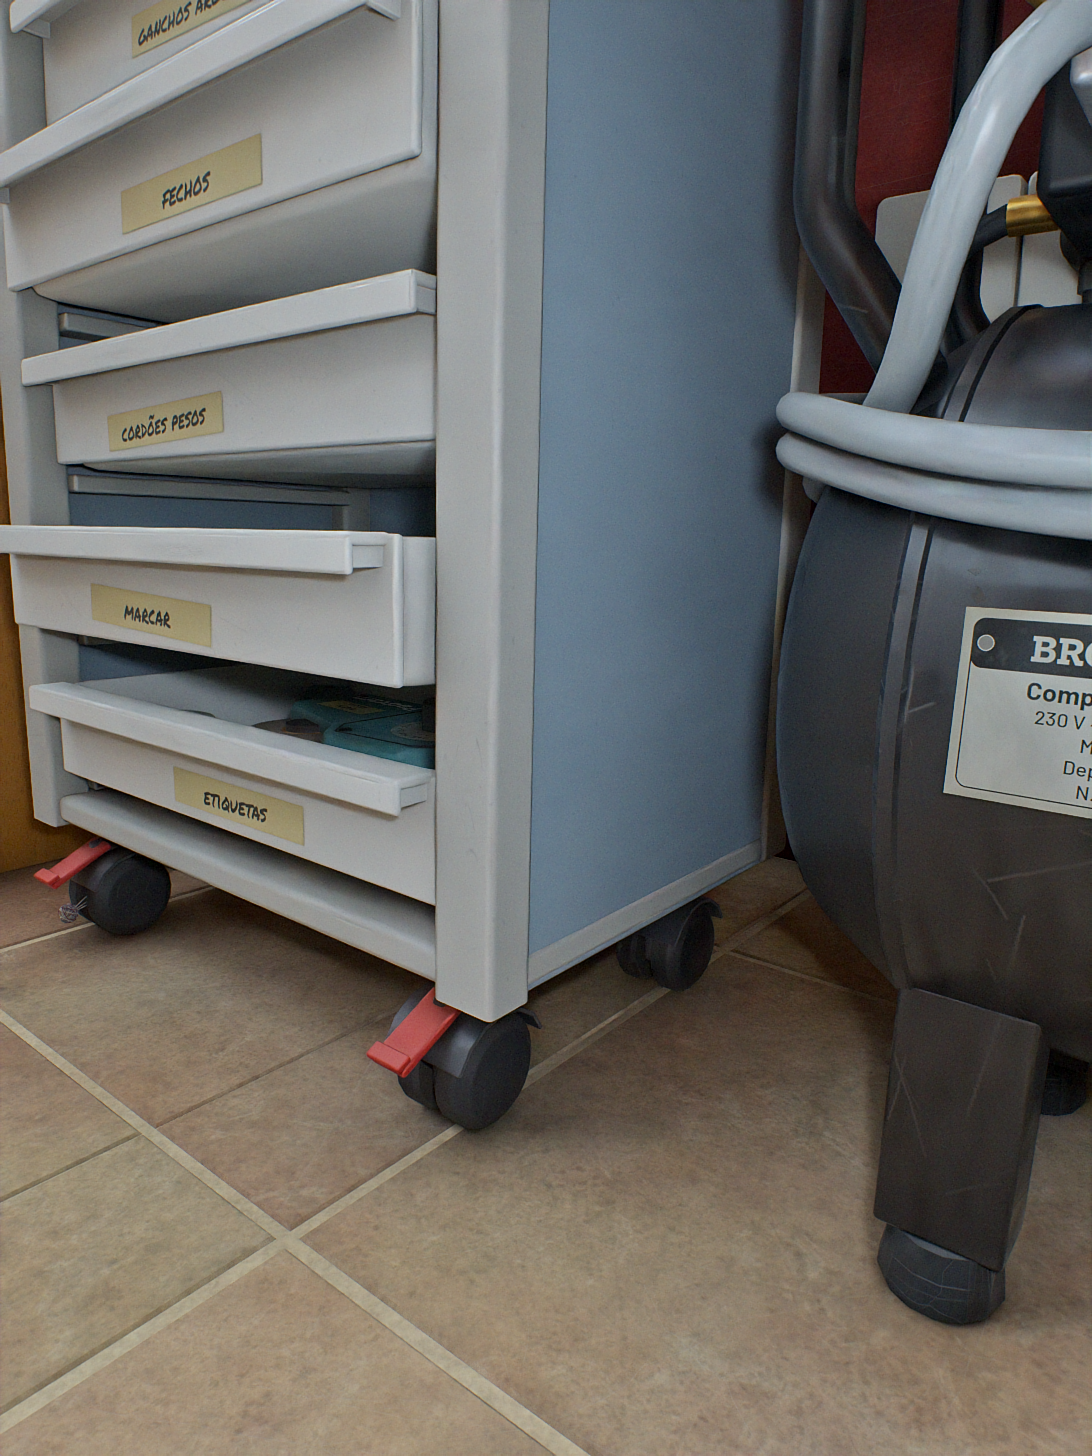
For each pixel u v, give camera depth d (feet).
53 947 1.731
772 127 1.328
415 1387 0.850
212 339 1.216
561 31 0.963
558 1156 1.184
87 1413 0.810
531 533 1.018
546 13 0.924
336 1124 1.236
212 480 1.954
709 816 1.466
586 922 1.234
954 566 0.752
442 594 1.034
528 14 0.905
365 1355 0.883
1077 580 0.697
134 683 1.803
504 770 1.038
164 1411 0.816
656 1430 0.813
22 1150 1.160
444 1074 1.178
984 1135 0.894
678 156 1.158
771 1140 1.225
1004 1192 0.889
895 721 0.773
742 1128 1.250
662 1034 1.487
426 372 1.067
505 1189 1.120
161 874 1.811
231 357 1.288
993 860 0.758
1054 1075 1.279
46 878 1.686
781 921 1.946
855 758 0.823
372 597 1.037
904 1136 0.945
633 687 1.244
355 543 0.979
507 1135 1.223
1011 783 0.718
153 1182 1.112
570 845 1.181
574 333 1.048
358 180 1.039
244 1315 0.924
